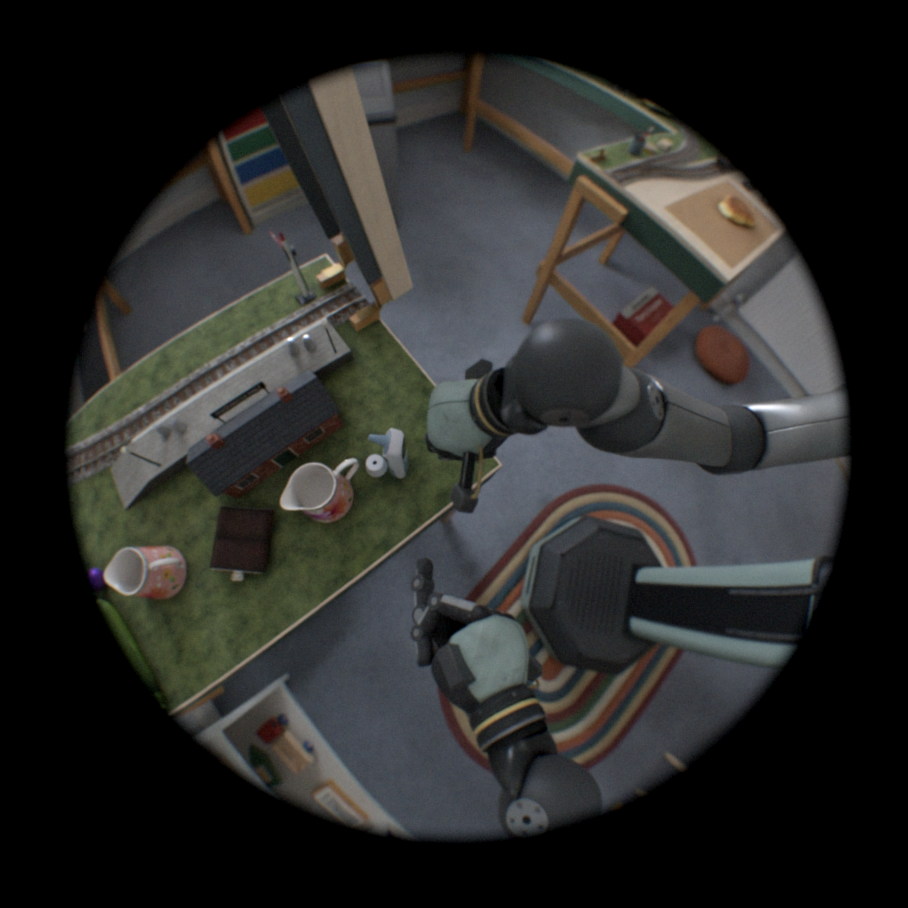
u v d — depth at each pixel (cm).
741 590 70.0
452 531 140.7
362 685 119.4
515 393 24.9
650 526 149.2
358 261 54.1
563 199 216.0
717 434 34.0
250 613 50.4
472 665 26.3
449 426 31.7
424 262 185.0
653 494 154.5
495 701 24.6
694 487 157.7
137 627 47.0
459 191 208.0
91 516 51.4
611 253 191.2
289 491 49.2
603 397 21.8
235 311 67.3
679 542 147.6
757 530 153.8
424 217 196.9
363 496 58.1
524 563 138.9
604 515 148.5
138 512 53.0
